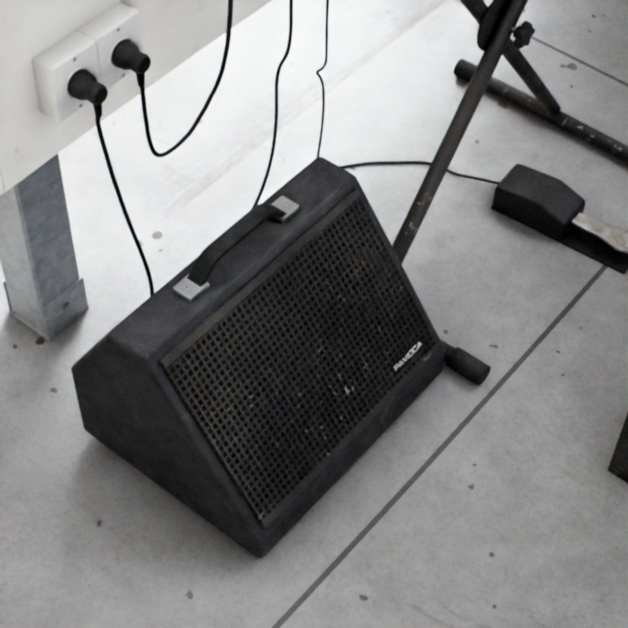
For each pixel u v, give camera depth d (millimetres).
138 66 1559
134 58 1559
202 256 1561
